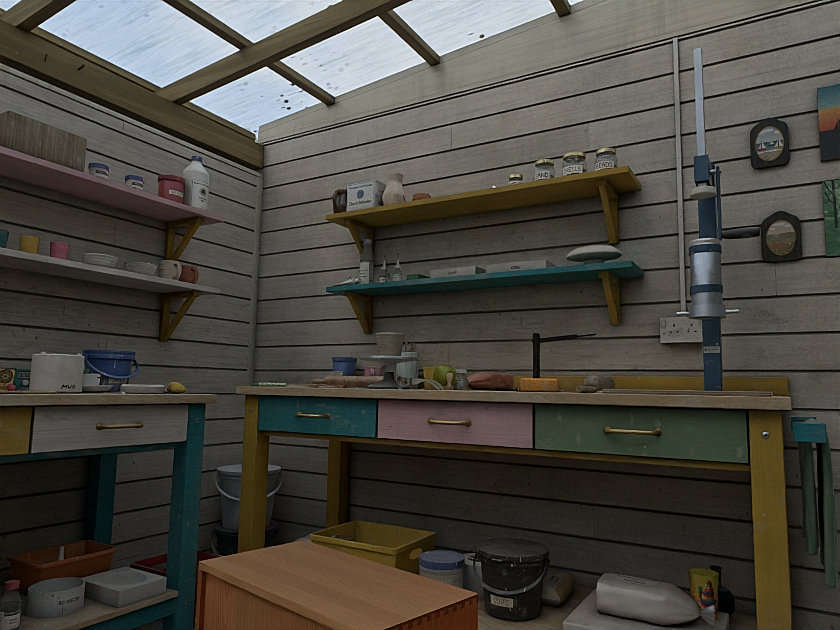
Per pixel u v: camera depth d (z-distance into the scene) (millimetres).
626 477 2146
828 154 1933
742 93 2088
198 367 2828
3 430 1593
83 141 2165
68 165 2115
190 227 2626
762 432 1442
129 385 2014
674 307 2125
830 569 1417
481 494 2416
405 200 2548
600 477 2191
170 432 2026
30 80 2233
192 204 2637
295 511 2883
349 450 2741
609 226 2201
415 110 2778
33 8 2149
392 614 1310
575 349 2287
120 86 2545
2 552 2089
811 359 1905
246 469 2269
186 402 2050
